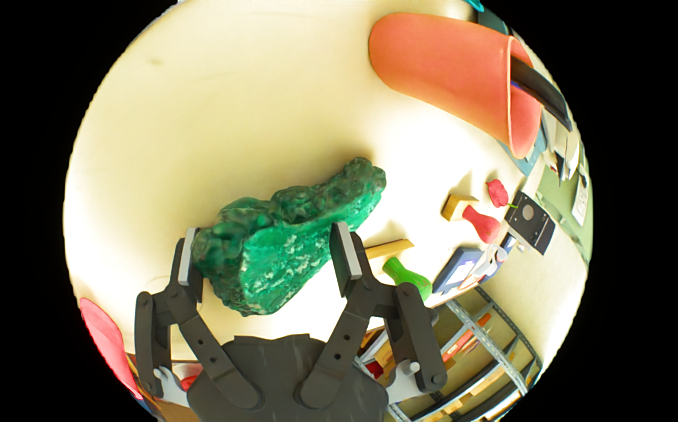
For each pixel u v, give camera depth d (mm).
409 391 86
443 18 82
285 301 184
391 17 109
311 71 124
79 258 89
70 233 74
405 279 213
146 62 70
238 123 123
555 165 393
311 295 238
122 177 99
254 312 176
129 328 147
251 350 89
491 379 934
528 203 390
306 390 73
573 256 816
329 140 156
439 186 244
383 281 292
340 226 144
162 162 111
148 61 71
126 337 148
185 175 122
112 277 120
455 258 358
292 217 140
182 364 445
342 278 133
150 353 72
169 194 122
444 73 92
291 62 116
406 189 219
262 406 71
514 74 67
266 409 71
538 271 1106
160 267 142
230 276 124
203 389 70
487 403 1006
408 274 216
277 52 109
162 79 85
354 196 157
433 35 85
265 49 104
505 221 466
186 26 70
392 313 121
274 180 154
